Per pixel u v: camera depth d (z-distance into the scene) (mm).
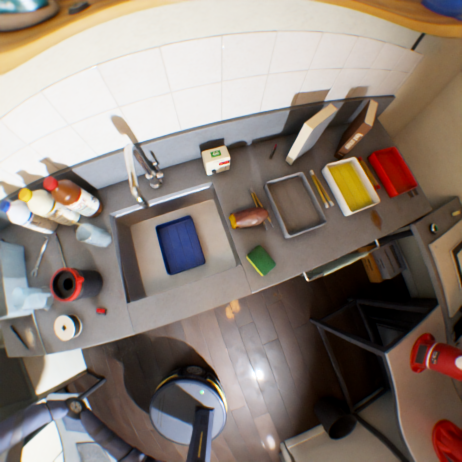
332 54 496
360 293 1527
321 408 1169
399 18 231
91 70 340
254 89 560
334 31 420
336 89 656
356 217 743
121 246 717
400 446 643
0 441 267
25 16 141
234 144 776
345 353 1383
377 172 799
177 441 940
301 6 340
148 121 540
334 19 381
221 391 1134
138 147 603
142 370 1285
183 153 718
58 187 497
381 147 860
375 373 1332
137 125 538
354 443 822
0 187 481
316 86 617
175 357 1329
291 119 736
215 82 497
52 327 564
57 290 494
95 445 810
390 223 745
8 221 627
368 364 1357
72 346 554
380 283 1557
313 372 1336
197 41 373
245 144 802
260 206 734
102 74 361
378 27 400
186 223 880
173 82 453
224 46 403
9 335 523
